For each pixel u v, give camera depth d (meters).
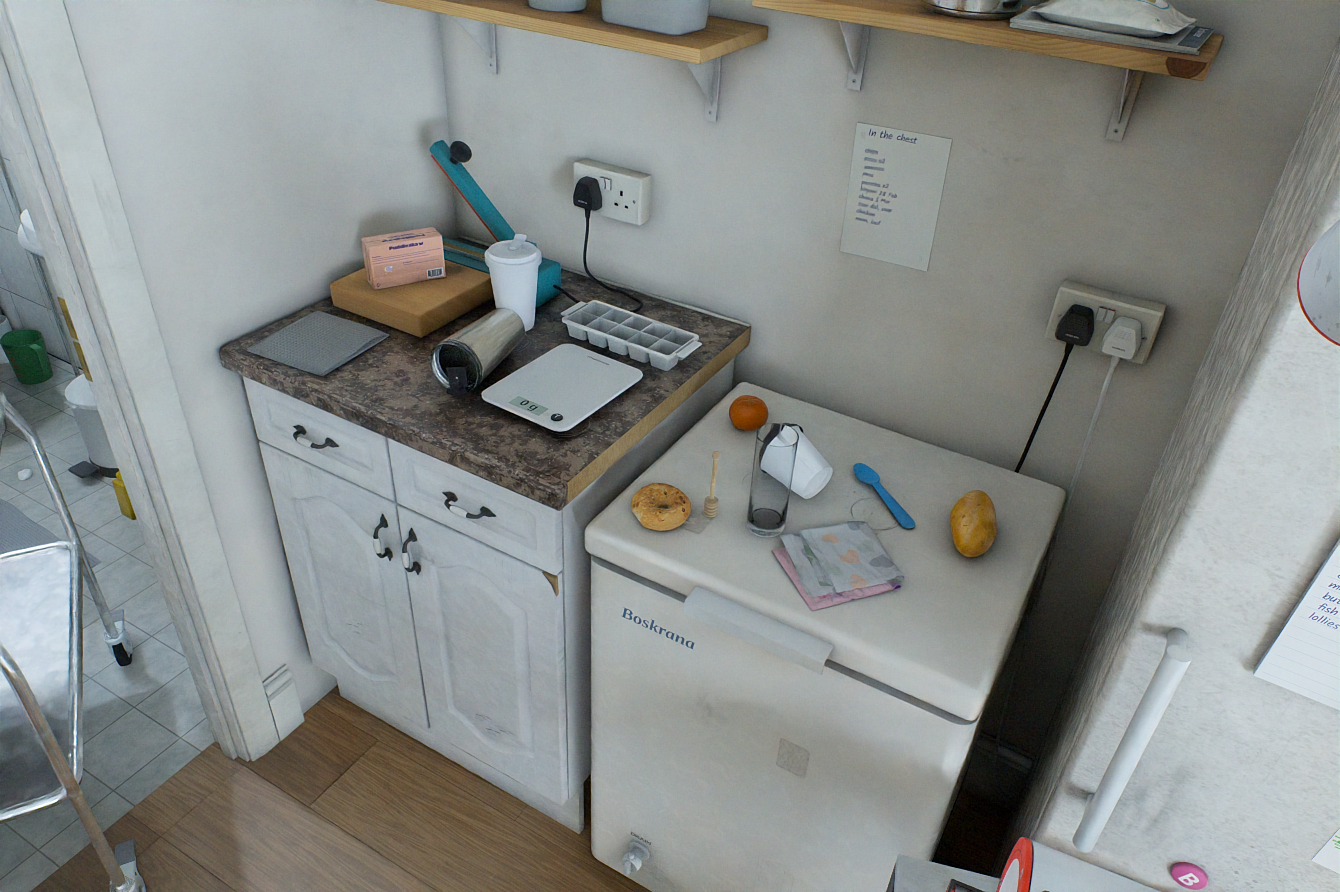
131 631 2.245
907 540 1.355
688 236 1.719
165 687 2.117
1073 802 1.084
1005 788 1.958
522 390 1.478
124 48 1.288
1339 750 0.890
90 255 1.330
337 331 1.619
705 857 1.603
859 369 1.674
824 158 1.519
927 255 1.510
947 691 1.145
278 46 1.491
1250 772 0.949
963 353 1.561
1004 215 1.421
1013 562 1.329
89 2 1.231
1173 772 0.995
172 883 1.752
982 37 1.135
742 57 1.507
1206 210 1.284
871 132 1.461
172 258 1.452
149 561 2.442
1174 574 0.888
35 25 1.172
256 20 1.444
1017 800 1.860
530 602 1.493
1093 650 1.327
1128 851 1.078
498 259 1.576
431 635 1.695
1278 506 0.810
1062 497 1.468
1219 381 0.972
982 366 1.555
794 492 1.433
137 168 1.358
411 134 1.799
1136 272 1.367
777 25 1.455
